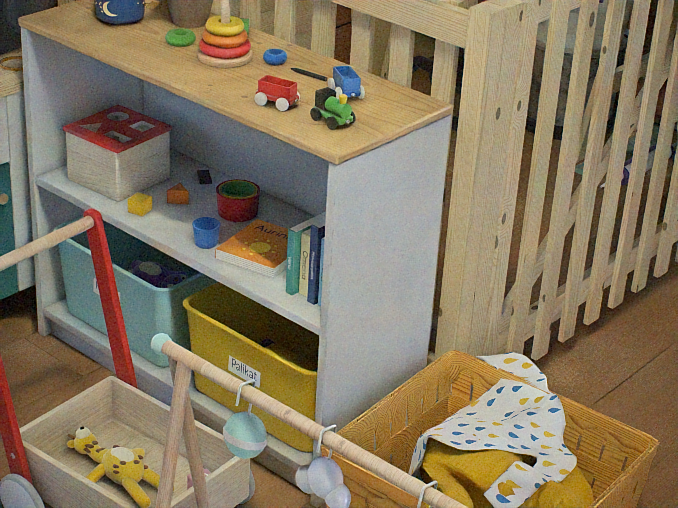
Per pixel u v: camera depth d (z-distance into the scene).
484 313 2.702
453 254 2.585
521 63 2.467
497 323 2.750
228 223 2.691
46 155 2.822
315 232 2.387
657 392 2.941
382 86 2.466
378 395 2.584
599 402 2.900
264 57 2.524
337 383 2.465
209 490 2.398
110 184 2.736
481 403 2.610
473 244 2.575
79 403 2.574
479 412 2.591
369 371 2.530
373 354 2.519
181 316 2.763
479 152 2.474
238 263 2.552
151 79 2.462
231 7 3.796
